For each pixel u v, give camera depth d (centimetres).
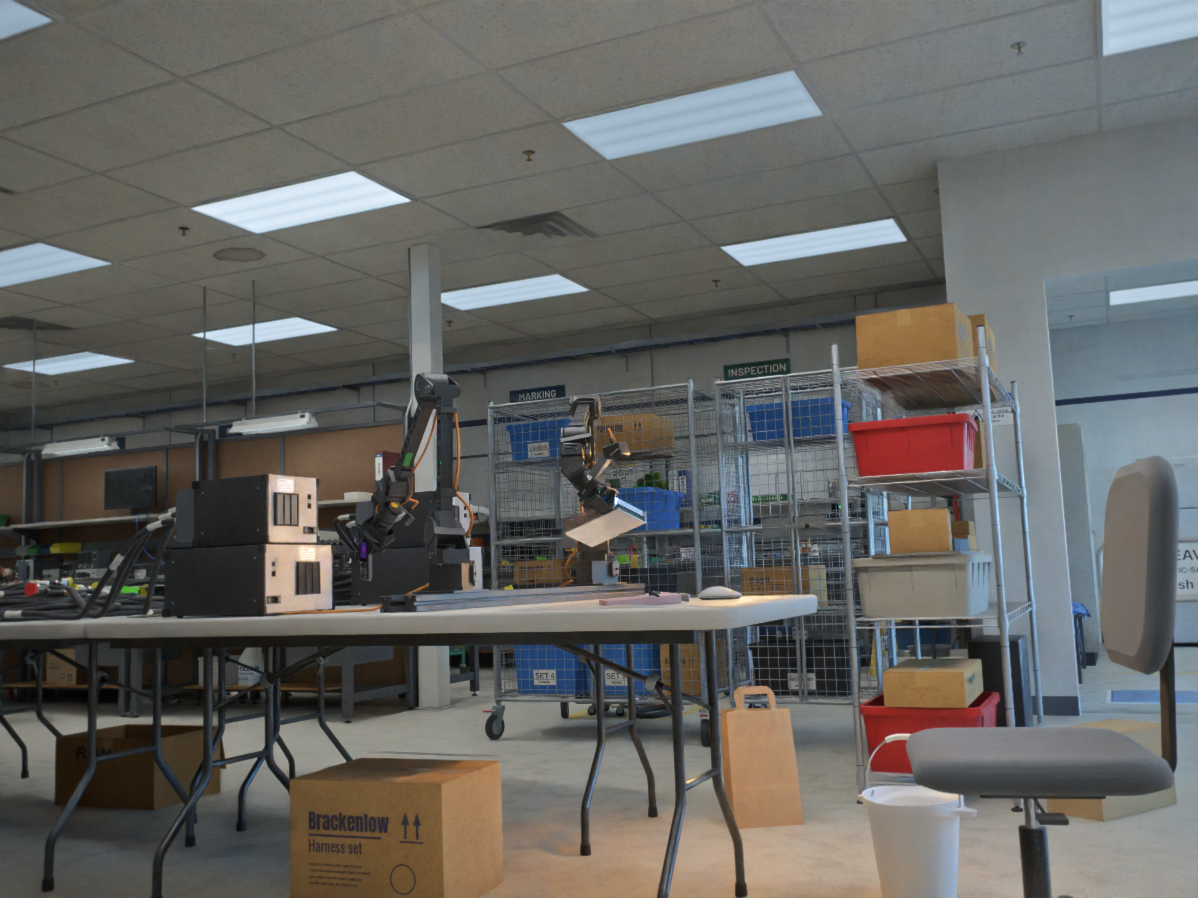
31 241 703.6
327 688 709.0
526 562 567.0
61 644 302.9
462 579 276.3
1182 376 1042.9
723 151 597.1
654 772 454.4
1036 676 483.0
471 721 640.1
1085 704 613.9
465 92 513.0
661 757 490.6
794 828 347.6
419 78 497.0
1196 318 1042.0
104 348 1020.3
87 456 864.6
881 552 537.1
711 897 277.5
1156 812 350.9
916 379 419.0
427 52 472.8
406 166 601.6
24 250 719.9
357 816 277.1
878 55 491.3
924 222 734.9
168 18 436.8
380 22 445.3
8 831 386.9
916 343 404.8
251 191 628.5
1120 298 969.5
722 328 976.2
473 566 282.7
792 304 947.9
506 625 240.2
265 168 596.8
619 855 322.3
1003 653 364.7
